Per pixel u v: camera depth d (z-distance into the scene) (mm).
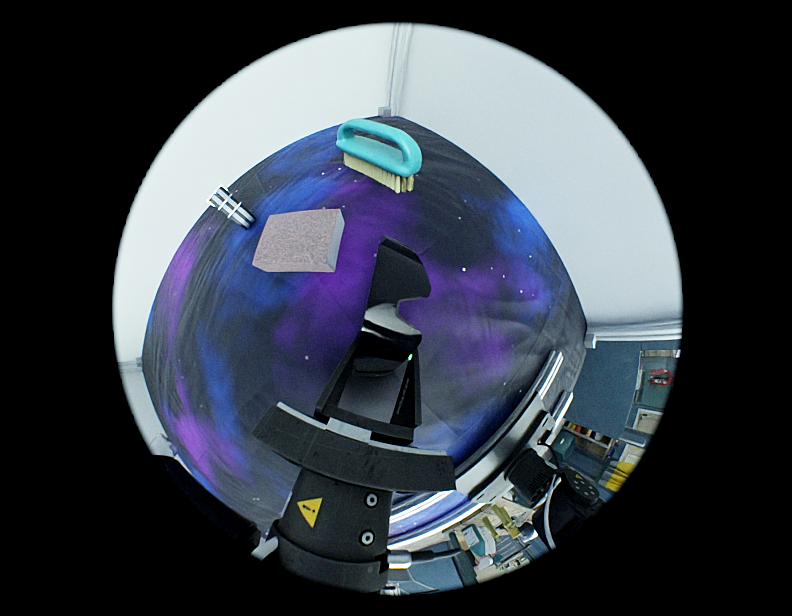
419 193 175
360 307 147
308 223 124
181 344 96
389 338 108
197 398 91
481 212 185
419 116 195
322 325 140
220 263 127
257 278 135
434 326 153
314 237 123
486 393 152
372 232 158
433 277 160
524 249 189
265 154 149
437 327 154
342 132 114
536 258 192
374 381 139
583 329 200
